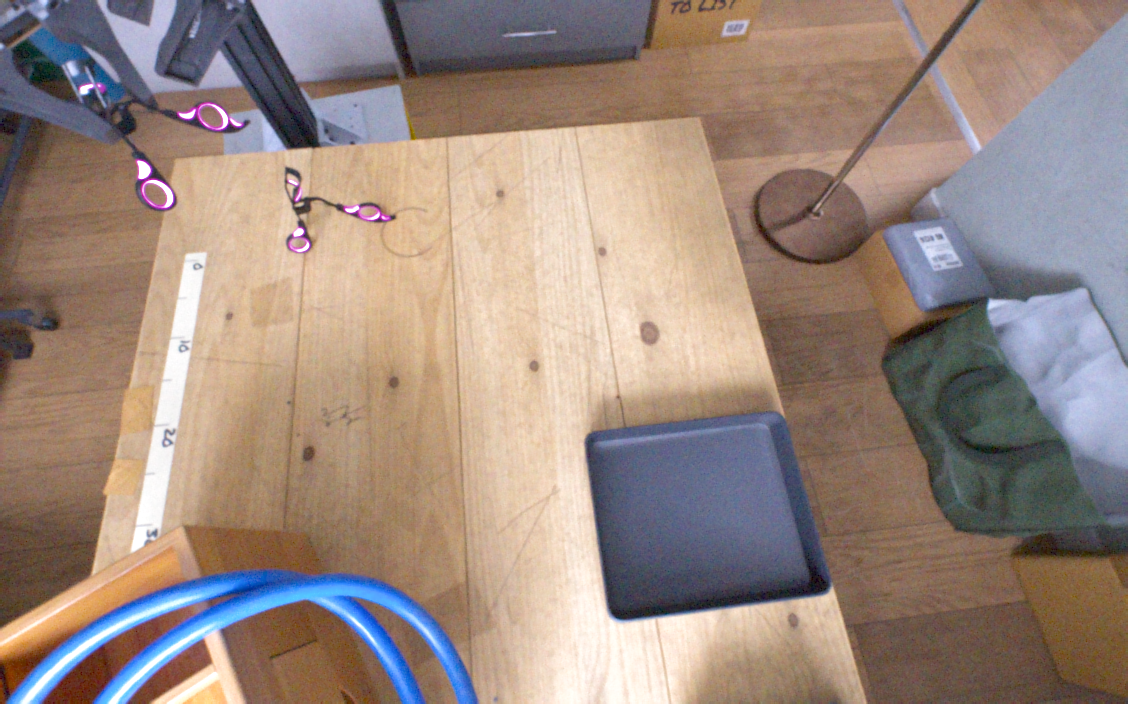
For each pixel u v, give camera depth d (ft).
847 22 6.115
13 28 1.252
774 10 6.174
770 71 5.795
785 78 5.758
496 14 5.075
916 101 5.659
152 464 1.688
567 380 1.819
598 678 1.484
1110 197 3.402
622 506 1.653
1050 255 3.828
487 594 1.561
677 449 1.724
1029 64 5.898
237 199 2.085
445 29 5.157
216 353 1.837
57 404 4.255
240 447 1.715
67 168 5.150
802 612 1.557
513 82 5.675
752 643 1.524
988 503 3.595
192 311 1.895
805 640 1.529
